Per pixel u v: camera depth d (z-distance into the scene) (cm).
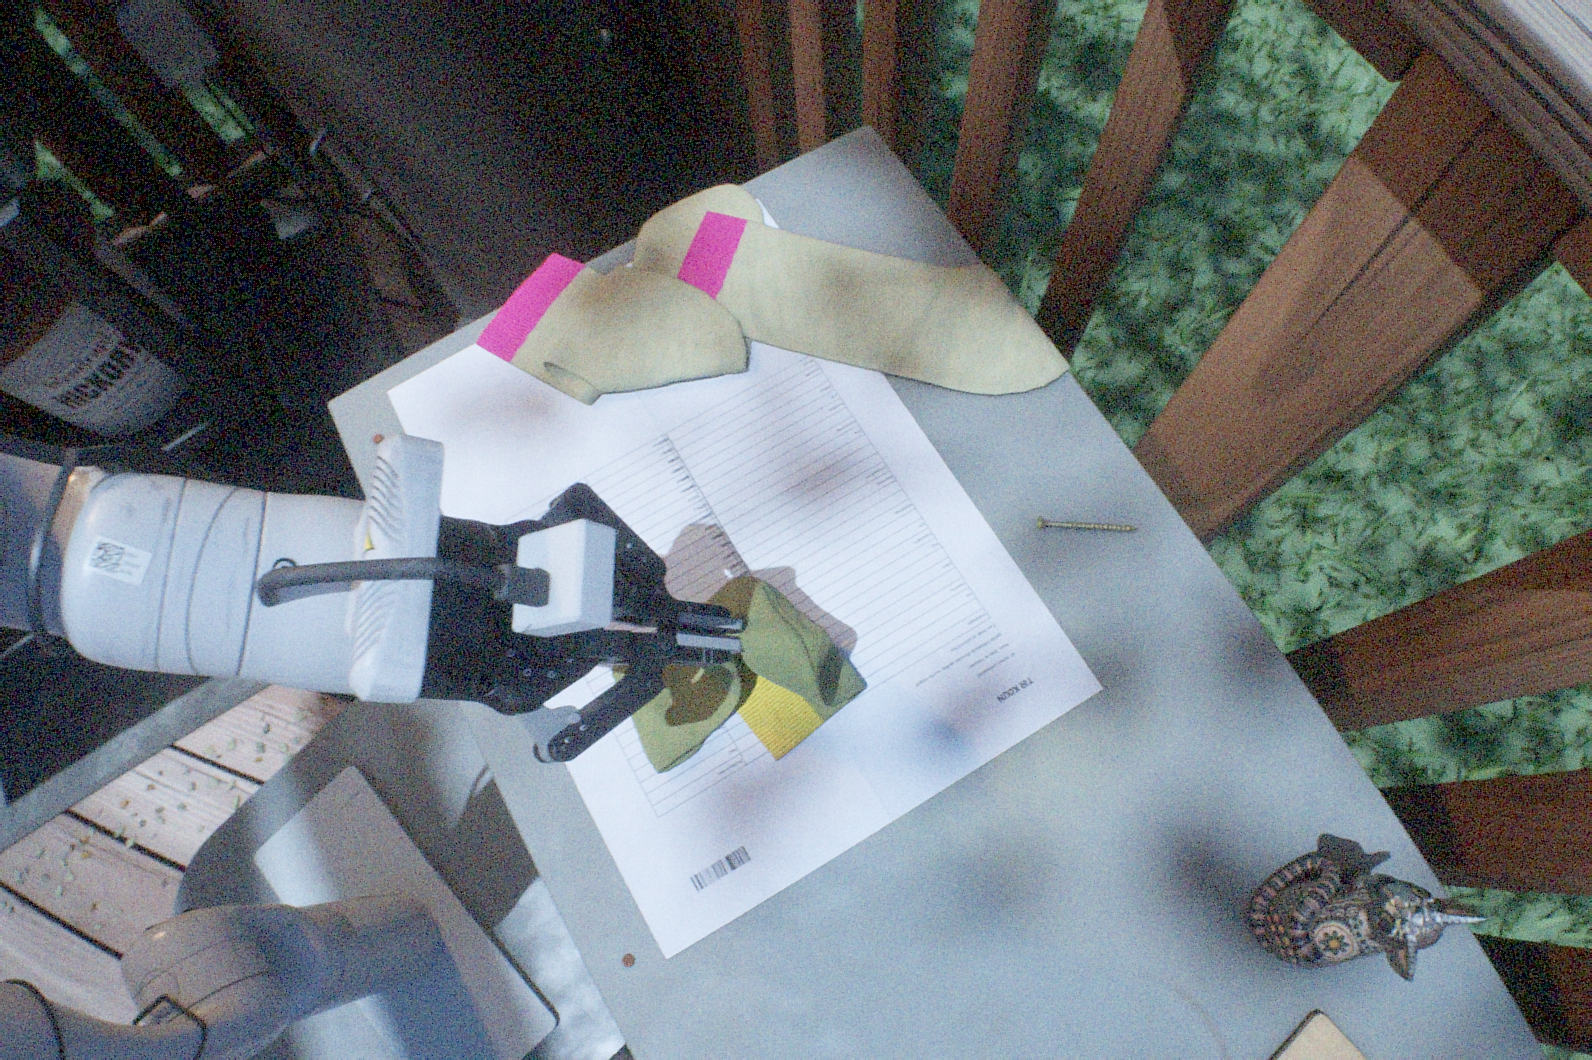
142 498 25.4
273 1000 53.5
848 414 55.5
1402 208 33.8
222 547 26.3
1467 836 54.7
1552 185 27.1
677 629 40.1
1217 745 48.8
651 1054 44.9
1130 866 47.1
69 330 91.9
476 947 80.9
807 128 92.5
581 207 114.5
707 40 106.4
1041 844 47.6
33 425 112.0
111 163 108.0
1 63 66.3
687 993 45.8
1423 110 30.3
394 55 81.2
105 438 112.0
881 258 58.6
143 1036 43.5
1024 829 47.8
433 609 30.1
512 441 55.6
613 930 46.8
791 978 45.9
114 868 113.0
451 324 131.8
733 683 47.4
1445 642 48.3
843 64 86.5
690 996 45.7
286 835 84.3
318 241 142.9
